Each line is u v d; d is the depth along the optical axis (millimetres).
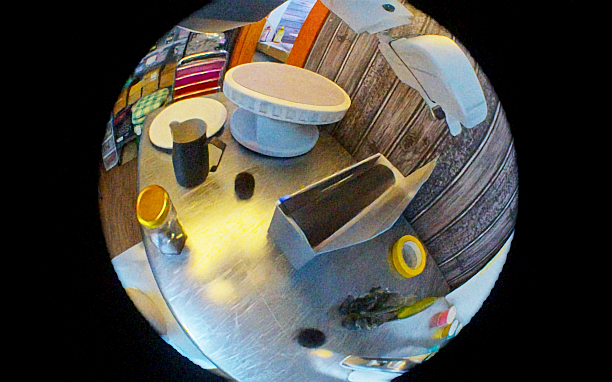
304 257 265
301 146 467
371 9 79
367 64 427
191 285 214
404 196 239
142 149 315
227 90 325
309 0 807
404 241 394
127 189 930
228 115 501
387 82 407
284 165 445
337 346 217
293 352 193
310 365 177
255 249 300
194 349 195
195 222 286
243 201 350
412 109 384
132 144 1177
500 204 217
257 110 319
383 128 473
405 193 253
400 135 439
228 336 180
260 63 445
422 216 449
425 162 405
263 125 436
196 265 241
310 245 262
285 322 232
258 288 258
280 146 440
